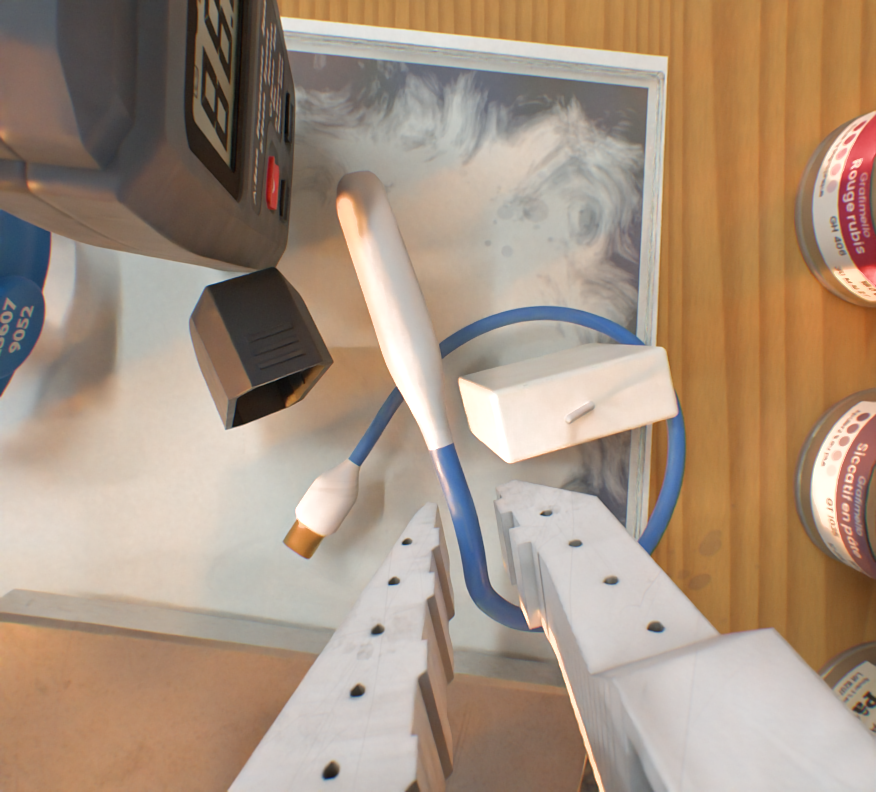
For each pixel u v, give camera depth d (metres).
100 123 0.051
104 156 0.053
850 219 0.182
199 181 0.069
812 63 0.202
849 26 0.203
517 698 0.174
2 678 0.150
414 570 0.092
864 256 0.183
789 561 0.217
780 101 0.201
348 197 0.100
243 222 0.098
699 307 0.203
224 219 0.086
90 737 0.155
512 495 0.107
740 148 0.200
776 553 0.216
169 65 0.056
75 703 0.153
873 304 0.210
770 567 0.216
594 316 0.166
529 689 0.174
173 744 0.158
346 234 0.104
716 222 0.201
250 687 0.161
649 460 0.203
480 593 0.104
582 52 0.188
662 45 0.193
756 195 0.203
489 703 0.173
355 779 0.061
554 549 0.090
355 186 0.101
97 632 0.153
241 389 0.110
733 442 0.209
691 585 0.211
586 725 0.077
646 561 0.083
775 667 0.054
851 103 0.206
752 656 0.055
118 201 0.056
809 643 0.221
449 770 0.081
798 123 0.203
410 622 0.081
